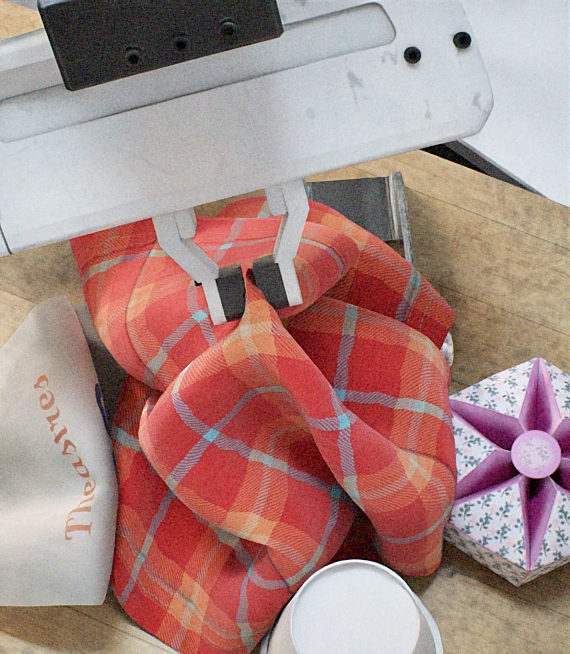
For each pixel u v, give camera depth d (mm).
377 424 627
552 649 655
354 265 670
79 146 537
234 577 638
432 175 738
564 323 709
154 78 534
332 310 648
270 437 613
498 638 658
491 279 718
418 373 632
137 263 667
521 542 623
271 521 599
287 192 551
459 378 701
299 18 528
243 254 639
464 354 705
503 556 627
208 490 594
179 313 606
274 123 537
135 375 642
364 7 530
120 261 675
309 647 574
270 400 593
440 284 718
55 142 537
